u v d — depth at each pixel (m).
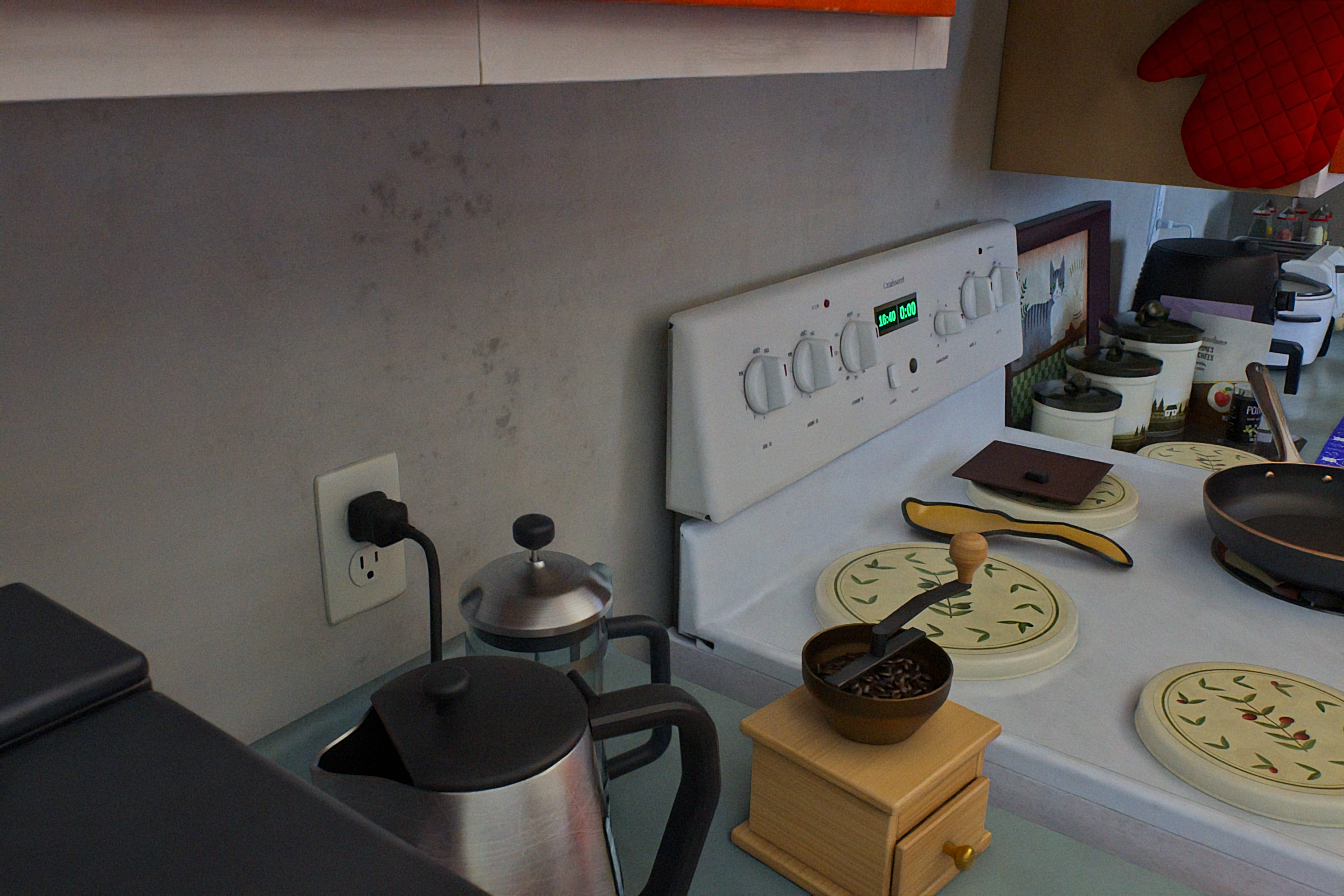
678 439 1.022
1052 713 0.962
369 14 0.367
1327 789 0.838
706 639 1.068
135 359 0.643
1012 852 0.805
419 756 0.523
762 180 1.120
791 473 1.119
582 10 0.444
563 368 0.942
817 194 1.211
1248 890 0.816
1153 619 1.121
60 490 0.625
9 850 0.307
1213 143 1.317
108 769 0.341
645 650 1.137
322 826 0.318
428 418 0.833
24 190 0.576
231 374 0.694
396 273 0.780
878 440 1.321
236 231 0.676
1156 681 0.975
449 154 0.794
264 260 0.695
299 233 0.711
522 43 0.423
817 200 1.214
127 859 0.304
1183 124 1.350
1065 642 1.042
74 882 0.296
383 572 0.821
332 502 0.772
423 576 0.865
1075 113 1.483
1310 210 2.782
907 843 0.715
